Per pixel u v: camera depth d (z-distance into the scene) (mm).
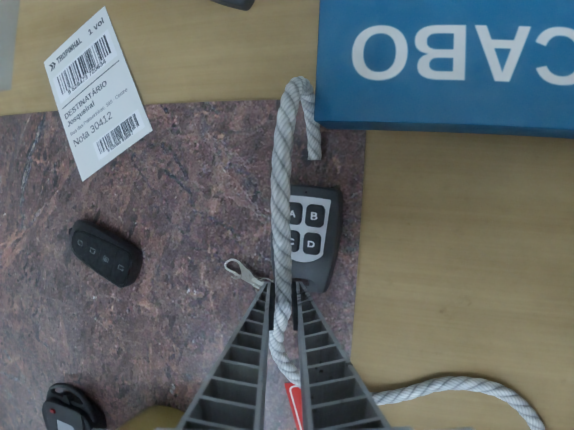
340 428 99
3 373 354
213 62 258
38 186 315
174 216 273
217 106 257
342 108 201
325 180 238
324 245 227
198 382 277
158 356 286
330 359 141
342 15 198
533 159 203
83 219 300
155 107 272
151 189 277
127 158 282
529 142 203
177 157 269
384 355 236
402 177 226
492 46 178
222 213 261
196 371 276
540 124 174
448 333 223
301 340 144
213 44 257
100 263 281
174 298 277
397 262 230
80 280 306
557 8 167
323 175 238
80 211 301
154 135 274
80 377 316
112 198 289
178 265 274
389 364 235
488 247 213
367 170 232
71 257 307
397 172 226
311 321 158
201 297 270
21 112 321
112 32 282
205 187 263
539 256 205
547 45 170
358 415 113
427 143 220
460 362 222
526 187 205
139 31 275
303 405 121
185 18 263
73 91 296
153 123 273
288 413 256
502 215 210
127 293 291
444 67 185
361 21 195
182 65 265
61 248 311
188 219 269
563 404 204
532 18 171
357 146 231
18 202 325
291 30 240
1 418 365
